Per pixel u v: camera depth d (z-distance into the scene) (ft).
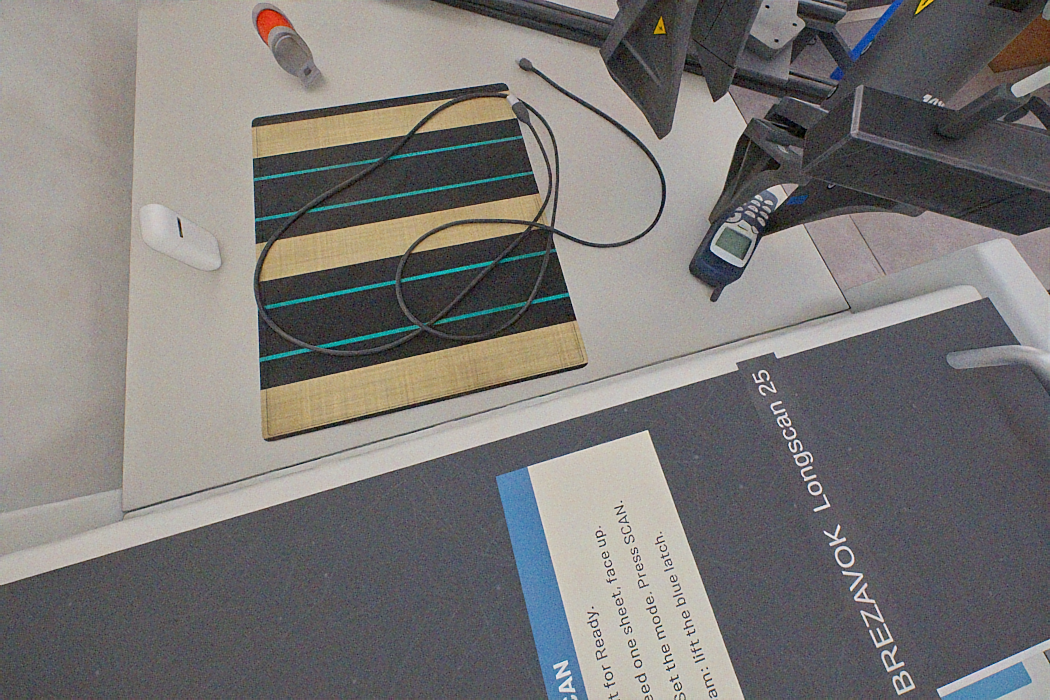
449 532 0.518
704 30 0.790
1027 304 0.645
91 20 1.191
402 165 0.994
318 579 0.494
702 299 0.925
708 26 0.779
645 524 0.531
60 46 1.064
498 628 0.487
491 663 0.475
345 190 0.962
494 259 0.922
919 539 0.543
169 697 0.451
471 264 0.915
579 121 1.078
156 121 1.011
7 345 0.778
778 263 0.966
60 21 1.084
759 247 0.978
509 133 1.042
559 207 0.987
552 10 1.115
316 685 0.461
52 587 0.478
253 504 0.519
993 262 0.668
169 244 0.746
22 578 0.481
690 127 1.090
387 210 0.950
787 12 1.083
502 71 1.123
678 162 1.049
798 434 0.579
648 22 0.660
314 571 0.497
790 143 0.680
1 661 0.454
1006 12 0.444
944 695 0.543
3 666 0.452
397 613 0.487
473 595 0.497
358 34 1.141
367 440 0.790
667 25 0.637
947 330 0.646
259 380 0.817
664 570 0.515
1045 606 0.524
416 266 0.907
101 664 0.457
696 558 0.522
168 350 0.828
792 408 0.591
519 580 0.504
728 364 0.612
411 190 0.971
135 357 0.820
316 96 1.062
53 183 0.950
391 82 1.090
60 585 0.479
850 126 0.426
